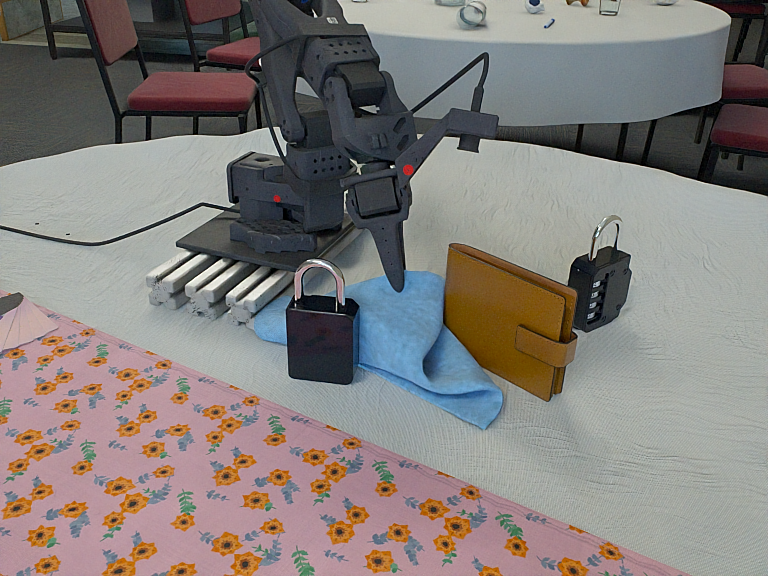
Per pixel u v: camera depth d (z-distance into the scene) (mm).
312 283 729
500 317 573
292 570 423
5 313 660
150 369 594
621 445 525
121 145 1056
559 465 506
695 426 546
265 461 502
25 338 626
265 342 634
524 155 1048
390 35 1985
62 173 979
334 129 576
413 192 951
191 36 3046
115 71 4774
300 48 587
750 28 4397
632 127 3881
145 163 1027
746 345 645
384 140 571
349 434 528
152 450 509
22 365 595
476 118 533
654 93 2043
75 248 787
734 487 490
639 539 449
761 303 712
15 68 4791
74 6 7165
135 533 444
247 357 613
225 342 632
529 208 911
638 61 1987
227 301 646
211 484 482
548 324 541
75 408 548
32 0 5883
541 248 811
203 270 705
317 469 496
